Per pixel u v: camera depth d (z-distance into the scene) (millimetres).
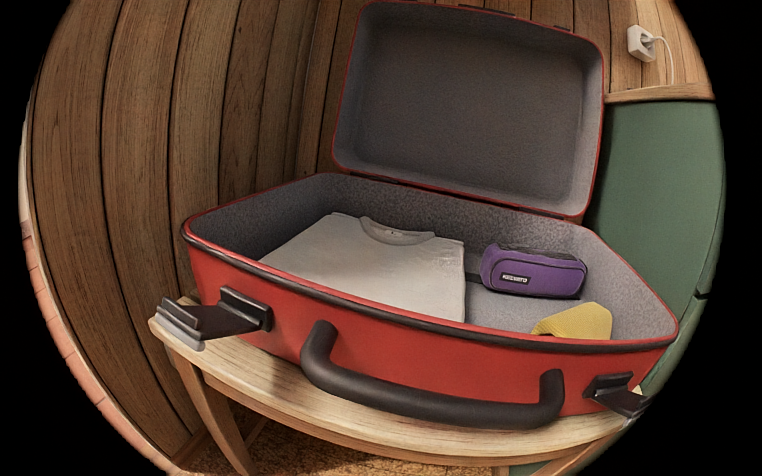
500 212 414
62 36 98
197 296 251
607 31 407
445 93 497
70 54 122
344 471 381
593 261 319
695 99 162
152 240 282
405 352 156
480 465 159
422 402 113
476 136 488
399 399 115
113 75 187
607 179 422
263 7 385
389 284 279
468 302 306
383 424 156
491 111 478
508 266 316
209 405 222
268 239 337
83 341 154
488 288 340
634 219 316
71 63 128
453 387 154
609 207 401
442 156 506
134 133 235
